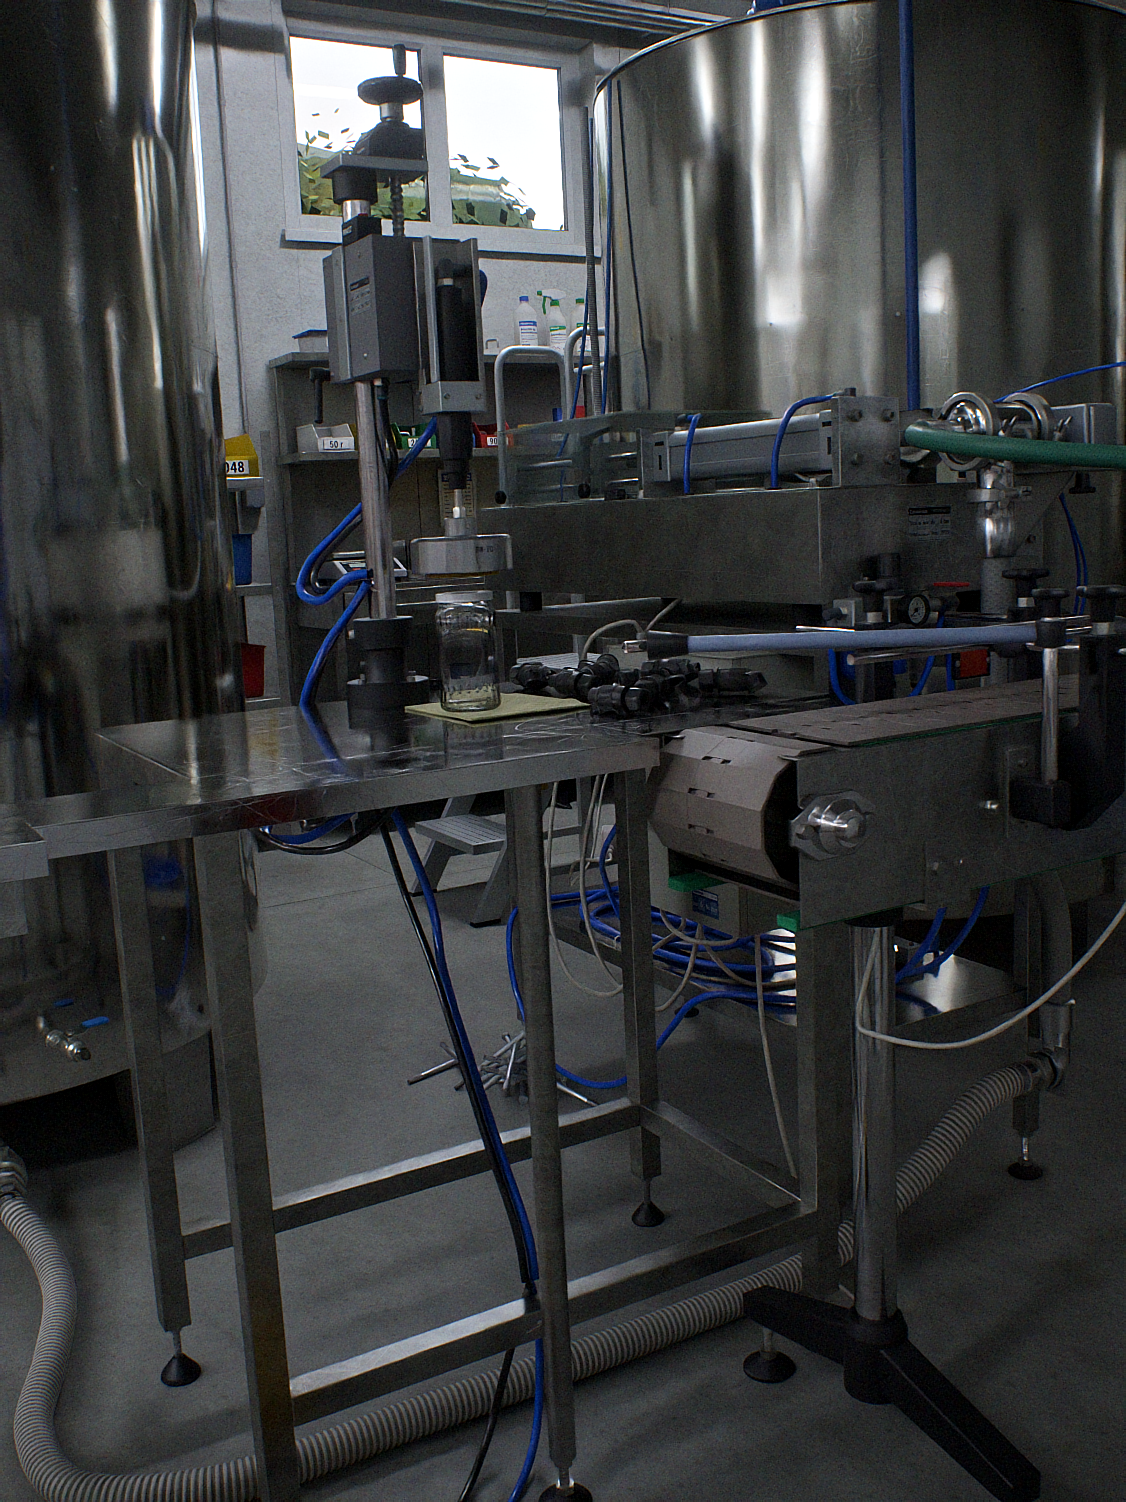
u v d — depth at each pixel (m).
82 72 2.225
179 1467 1.643
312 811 1.244
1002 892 3.045
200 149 2.636
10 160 2.137
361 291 1.630
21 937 2.256
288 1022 3.146
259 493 5.080
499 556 1.621
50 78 2.177
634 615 2.438
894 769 1.358
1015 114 2.801
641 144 3.100
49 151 2.184
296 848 1.687
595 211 5.745
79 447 2.261
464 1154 1.990
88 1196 2.347
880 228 2.827
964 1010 2.136
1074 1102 2.528
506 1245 2.129
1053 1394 1.701
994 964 3.305
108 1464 1.653
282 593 5.224
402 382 1.780
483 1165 2.006
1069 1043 2.177
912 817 1.377
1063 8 2.806
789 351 2.923
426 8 5.242
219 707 2.610
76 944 2.317
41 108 2.168
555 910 2.768
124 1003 1.744
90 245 2.256
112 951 2.366
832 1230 1.800
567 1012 3.128
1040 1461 1.581
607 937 2.575
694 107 2.959
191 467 2.511
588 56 5.650
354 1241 2.162
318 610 5.017
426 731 1.544
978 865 1.431
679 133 2.998
